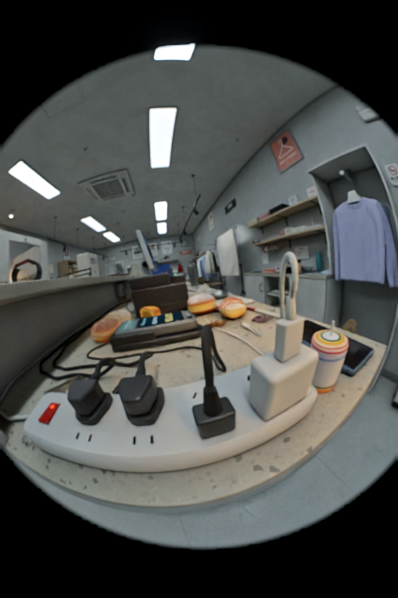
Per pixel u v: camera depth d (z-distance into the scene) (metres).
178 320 0.280
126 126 0.768
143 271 0.706
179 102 0.591
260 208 2.029
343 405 0.070
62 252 3.476
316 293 1.079
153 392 0.089
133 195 2.496
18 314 0.146
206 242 5.161
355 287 0.902
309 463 0.295
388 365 0.484
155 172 1.947
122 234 4.974
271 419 0.068
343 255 0.776
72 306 0.390
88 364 0.188
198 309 0.397
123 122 0.686
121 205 2.814
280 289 0.089
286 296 1.539
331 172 0.654
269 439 0.070
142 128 0.889
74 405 0.060
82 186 1.529
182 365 0.198
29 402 0.068
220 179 2.485
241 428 0.067
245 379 0.114
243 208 2.484
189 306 0.416
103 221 3.329
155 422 0.076
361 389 0.072
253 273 2.063
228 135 1.215
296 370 0.063
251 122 0.913
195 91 0.446
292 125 0.734
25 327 0.163
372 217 0.446
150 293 0.452
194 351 0.234
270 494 0.198
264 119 0.814
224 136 1.239
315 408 0.084
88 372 0.174
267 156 1.413
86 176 1.369
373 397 0.422
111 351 0.249
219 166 2.017
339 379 0.102
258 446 0.069
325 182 0.840
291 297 0.066
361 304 0.850
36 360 0.168
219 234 3.888
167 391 0.110
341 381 0.098
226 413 0.063
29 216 1.297
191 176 2.286
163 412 0.086
